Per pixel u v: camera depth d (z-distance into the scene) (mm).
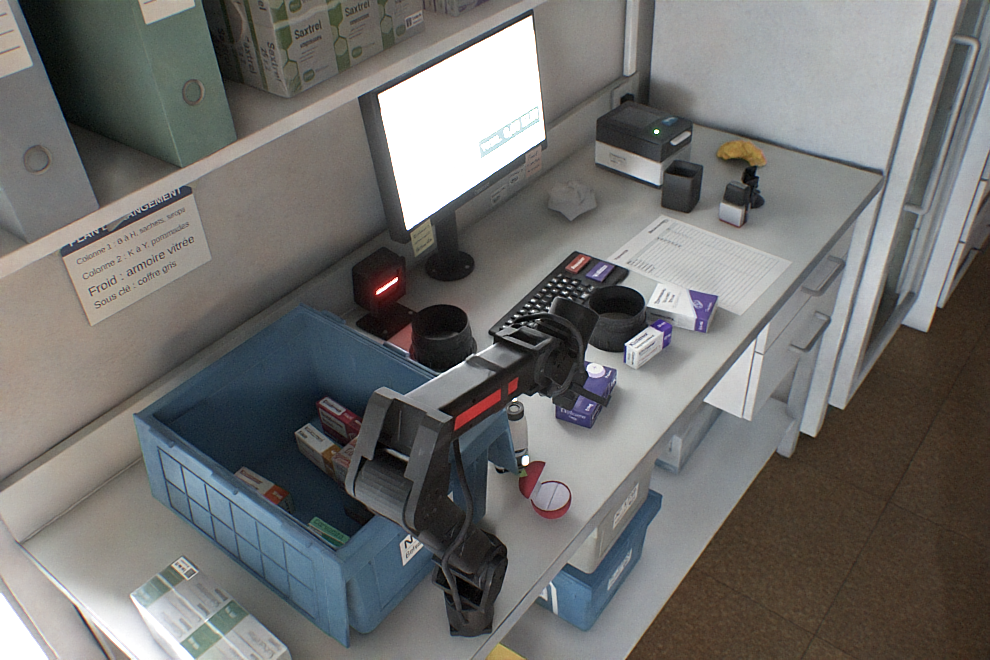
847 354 2301
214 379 1222
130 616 1153
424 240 1474
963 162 2542
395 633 1115
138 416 1150
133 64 902
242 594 1171
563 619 1953
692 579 2213
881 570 2208
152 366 1357
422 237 1466
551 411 1413
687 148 1949
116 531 1264
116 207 914
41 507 1261
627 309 1589
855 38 1858
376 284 1522
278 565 1057
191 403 1204
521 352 974
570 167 2031
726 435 2362
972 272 3152
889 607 2126
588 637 1916
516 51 1523
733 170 1985
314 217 1516
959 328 2916
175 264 1316
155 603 1049
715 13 2028
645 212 1864
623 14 2081
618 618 1949
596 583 1774
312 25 1079
